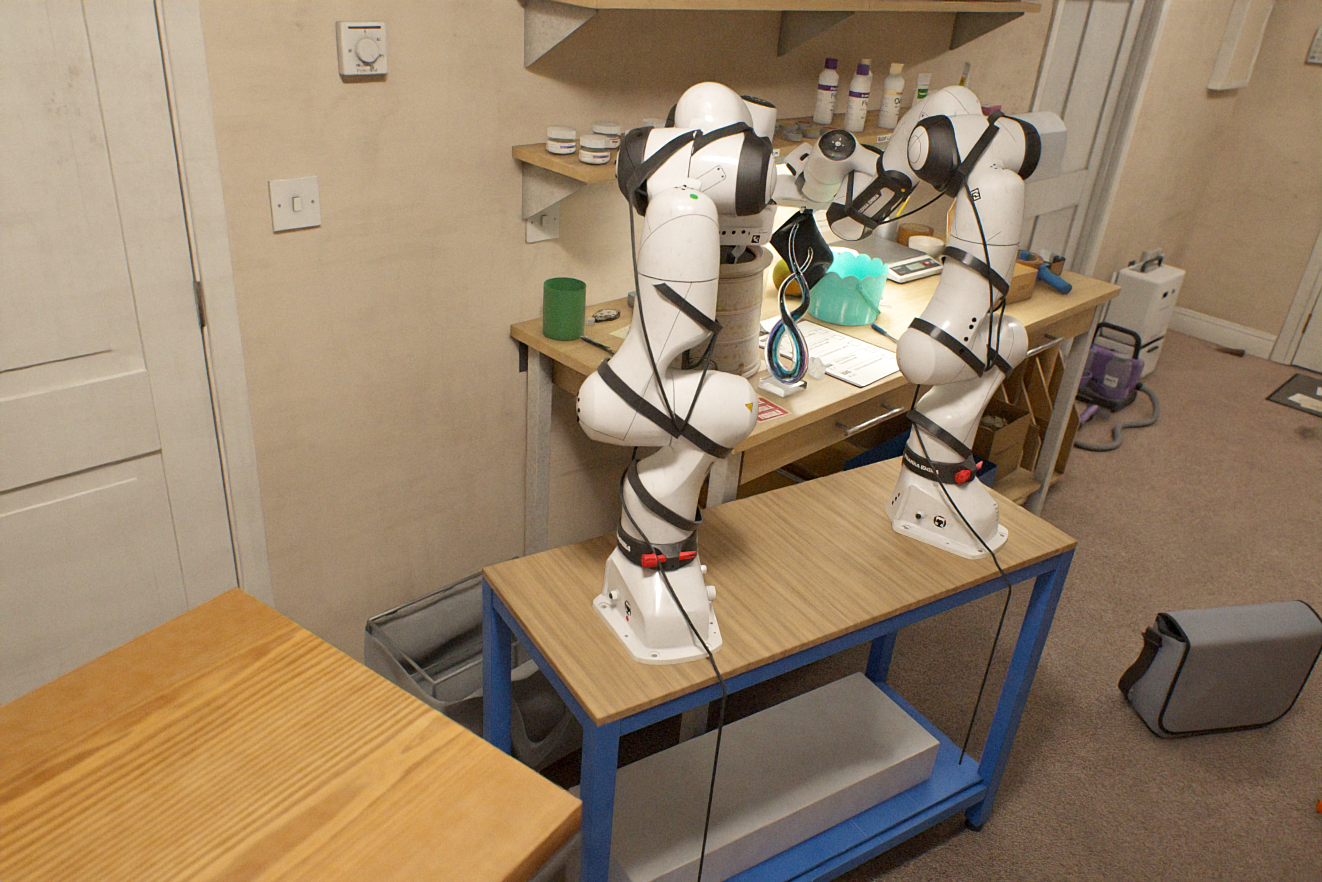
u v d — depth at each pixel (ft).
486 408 7.322
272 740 3.056
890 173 5.968
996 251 5.214
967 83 9.510
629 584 4.829
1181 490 11.960
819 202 7.084
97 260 5.152
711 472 6.144
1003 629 9.242
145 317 5.394
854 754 6.543
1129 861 6.983
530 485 7.676
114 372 5.428
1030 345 8.488
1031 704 8.354
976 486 5.859
